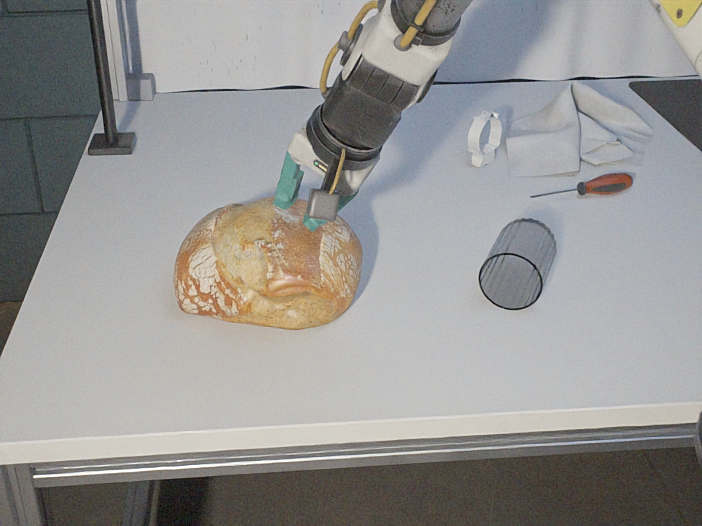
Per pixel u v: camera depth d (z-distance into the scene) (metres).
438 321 0.945
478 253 1.072
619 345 0.908
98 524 1.763
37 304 0.976
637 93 1.557
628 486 1.852
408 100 0.746
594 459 1.921
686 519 1.774
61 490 1.844
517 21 1.586
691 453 1.938
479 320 0.947
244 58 1.561
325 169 0.833
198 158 1.321
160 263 1.052
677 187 1.232
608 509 1.796
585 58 1.631
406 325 0.939
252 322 0.927
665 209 1.173
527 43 1.606
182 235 1.113
